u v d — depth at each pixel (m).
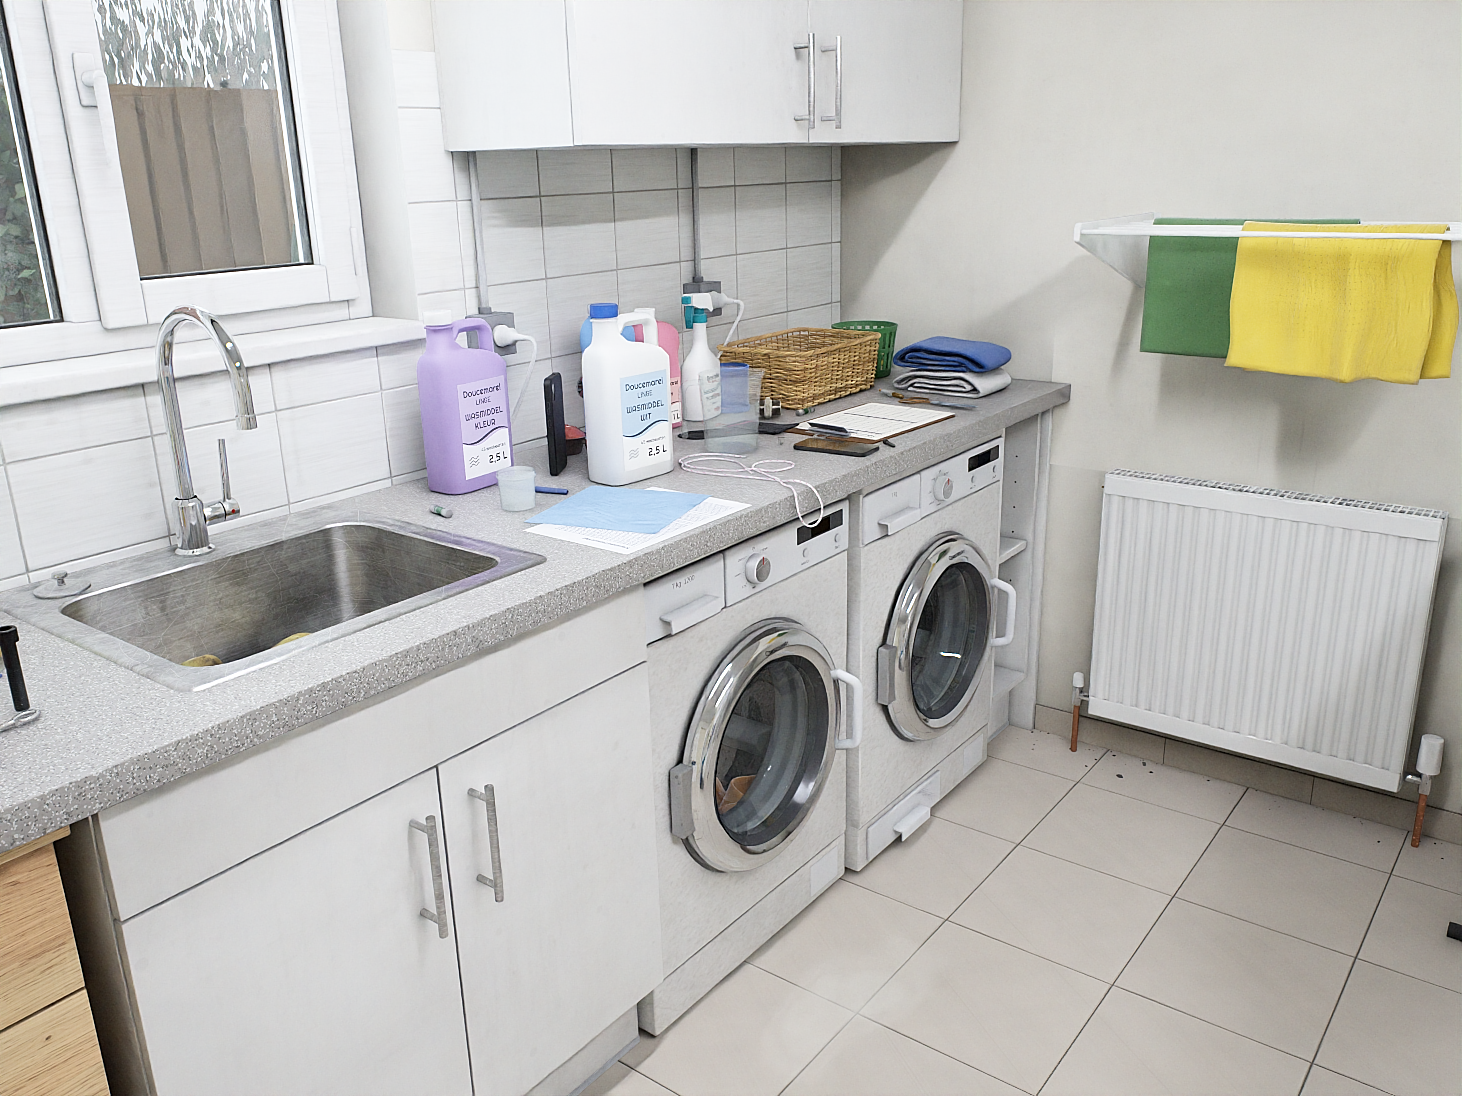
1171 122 2.531
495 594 1.530
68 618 1.481
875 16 2.458
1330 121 2.351
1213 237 2.369
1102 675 2.848
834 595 2.250
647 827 1.853
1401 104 2.272
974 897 2.414
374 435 2.050
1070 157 2.679
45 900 1.146
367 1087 1.484
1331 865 2.487
